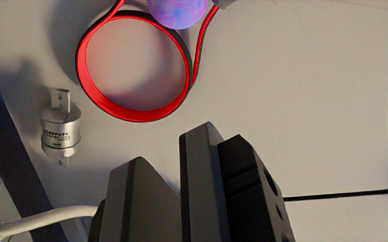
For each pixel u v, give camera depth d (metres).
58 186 0.358
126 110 0.307
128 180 0.085
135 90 0.302
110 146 0.330
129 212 0.077
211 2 0.263
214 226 0.064
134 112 0.307
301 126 0.304
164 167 0.336
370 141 0.305
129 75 0.296
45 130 0.296
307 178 0.328
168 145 0.324
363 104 0.290
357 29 0.263
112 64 0.293
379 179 0.322
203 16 0.268
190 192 0.073
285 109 0.298
